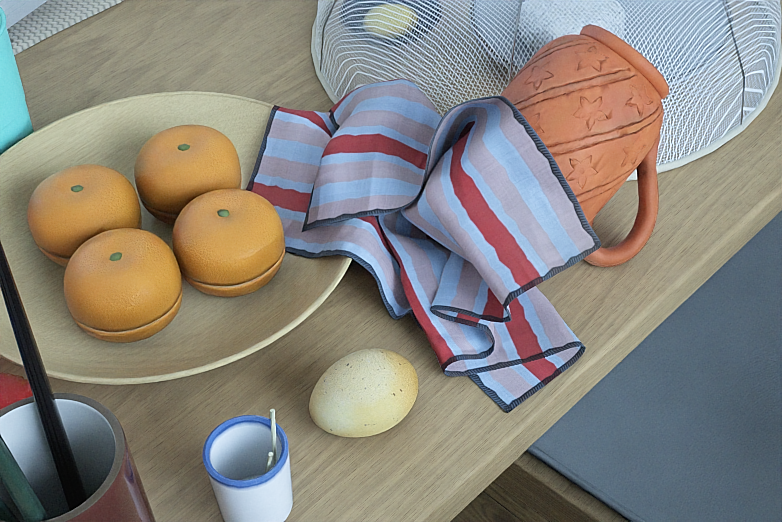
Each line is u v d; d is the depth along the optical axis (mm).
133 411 626
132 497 470
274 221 664
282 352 651
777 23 830
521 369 635
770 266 1039
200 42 861
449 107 726
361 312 670
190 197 689
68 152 746
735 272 1034
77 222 664
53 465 511
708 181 738
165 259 642
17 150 730
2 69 716
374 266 653
